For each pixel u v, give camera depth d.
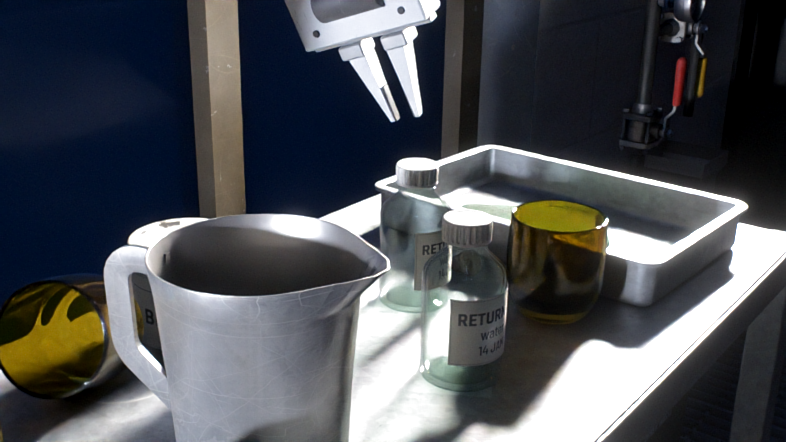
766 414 1.000
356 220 0.981
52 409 0.631
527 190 1.065
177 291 0.479
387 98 0.788
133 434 0.604
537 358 0.708
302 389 0.503
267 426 0.505
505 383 0.672
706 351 0.758
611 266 0.795
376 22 0.739
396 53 0.757
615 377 0.683
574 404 0.647
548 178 1.048
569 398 0.654
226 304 0.471
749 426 1.014
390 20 0.733
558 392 0.662
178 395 0.518
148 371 0.575
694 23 1.601
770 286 0.884
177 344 0.499
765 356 0.982
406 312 0.778
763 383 0.991
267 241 0.585
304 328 0.488
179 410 0.523
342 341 0.513
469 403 0.646
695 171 1.721
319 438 0.524
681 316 0.779
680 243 0.811
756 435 1.012
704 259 0.862
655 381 0.680
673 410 1.409
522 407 0.642
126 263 0.553
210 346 0.486
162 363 0.692
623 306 0.795
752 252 0.915
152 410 0.632
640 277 0.781
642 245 0.914
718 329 0.772
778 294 0.956
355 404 0.643
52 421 0.617
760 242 0.940
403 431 0.613
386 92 0.787
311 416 0.514
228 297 0.469
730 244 0.908
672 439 1.448
